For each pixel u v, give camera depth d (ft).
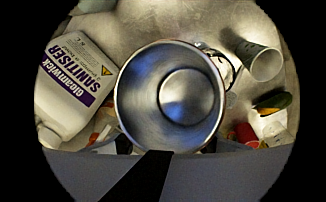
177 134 0.433
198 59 0.261
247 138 1.415
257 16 0.815
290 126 5.768
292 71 3.757
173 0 0.812
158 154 0.167
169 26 0.933
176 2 0.820
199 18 0.882
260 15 0.804
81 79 0.753
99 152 0.244
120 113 0.304
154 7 0.848
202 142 0.238
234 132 1.647
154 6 0.843
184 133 0.445
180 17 0.886
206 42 0.997
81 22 0.908
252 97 1.333
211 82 0.533
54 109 0.560
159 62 0.379
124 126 0.298
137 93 0.396
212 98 0.544
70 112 0.616
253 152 0.168
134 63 0.293
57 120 0.577
